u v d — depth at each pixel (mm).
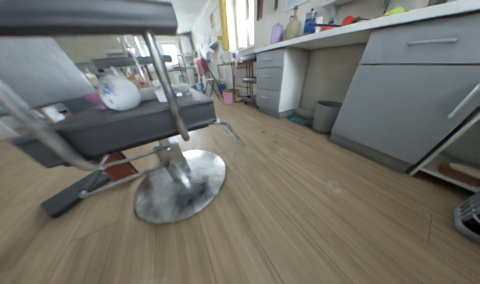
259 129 1224
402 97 514
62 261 356
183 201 542
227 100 2096
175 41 4706
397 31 455
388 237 383
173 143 553
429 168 546
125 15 148
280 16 1283
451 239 347
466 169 457
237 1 1996
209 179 653
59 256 367
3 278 304
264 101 1494
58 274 326
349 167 702
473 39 316
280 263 359
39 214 502
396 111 548
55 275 323
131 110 297
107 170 632
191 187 605
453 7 319
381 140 639
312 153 845
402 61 475
